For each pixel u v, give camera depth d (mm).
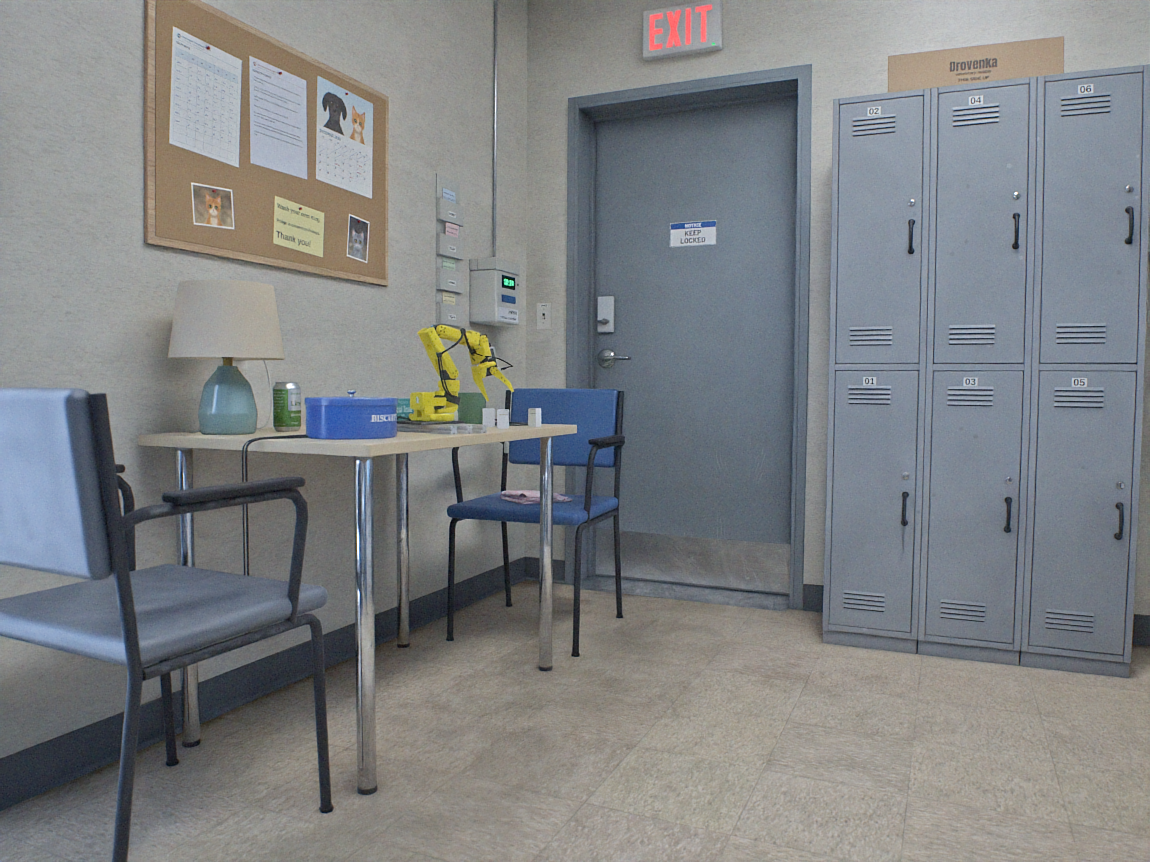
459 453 3209
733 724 2122
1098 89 2400
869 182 2675
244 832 1577
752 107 3388
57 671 1750
